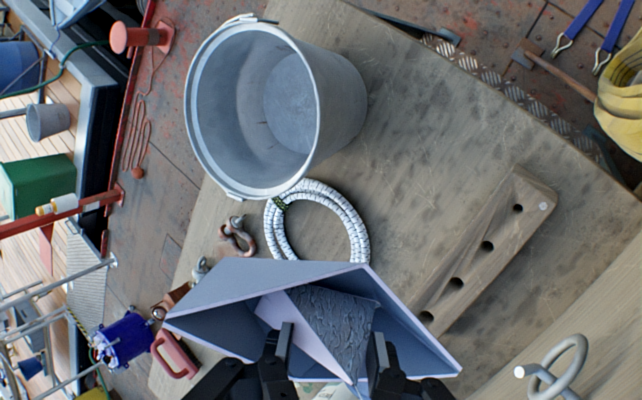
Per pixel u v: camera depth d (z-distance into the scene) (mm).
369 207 644
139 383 3364
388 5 1370
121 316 3124
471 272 530
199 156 553
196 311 196
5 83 2644
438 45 1137
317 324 236
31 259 4173
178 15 1902
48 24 2917
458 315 557
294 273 232
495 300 574
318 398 701
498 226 495
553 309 530
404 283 648
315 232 712
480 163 535
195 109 549
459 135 540
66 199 2184
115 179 2571
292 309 241
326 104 461
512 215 482
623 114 301
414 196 599
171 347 1020
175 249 2405
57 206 2129
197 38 1875
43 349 4204
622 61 664
